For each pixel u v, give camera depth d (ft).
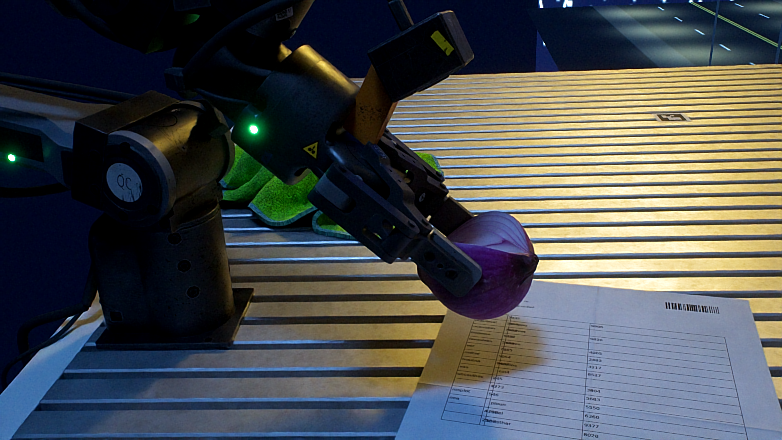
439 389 1.534
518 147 2.937
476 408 1.474
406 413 1.468
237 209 2.461
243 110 1.413
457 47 1.326
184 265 1.661
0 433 1.488
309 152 1.407
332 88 1.427
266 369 1.630
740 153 2.747
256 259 2.122
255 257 2.129
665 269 1.964
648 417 1.430
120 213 1.586
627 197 2.437
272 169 1.476
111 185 1.566
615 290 1.873
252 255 2.142
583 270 1.977
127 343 1.719
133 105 1.661
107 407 1.557
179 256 1.652
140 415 1.501
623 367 1.578
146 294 1.708
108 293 1.717
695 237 2.139
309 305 1.869
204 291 1.709
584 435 1.391
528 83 3.838
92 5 1.461
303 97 1.401
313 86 1.411
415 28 1.325
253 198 2.441
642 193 2.441
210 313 1.737
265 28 1.384
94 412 1.517
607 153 2.821
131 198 1.562
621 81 3.789
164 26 1.461
